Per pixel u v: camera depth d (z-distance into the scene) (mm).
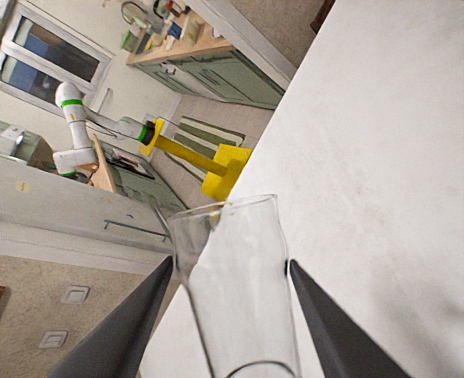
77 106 1676
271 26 1044
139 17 3425
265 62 1100
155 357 819
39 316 1015
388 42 561
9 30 2958
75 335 1120
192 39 1536
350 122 566
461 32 457
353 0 681
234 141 2539
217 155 2669
